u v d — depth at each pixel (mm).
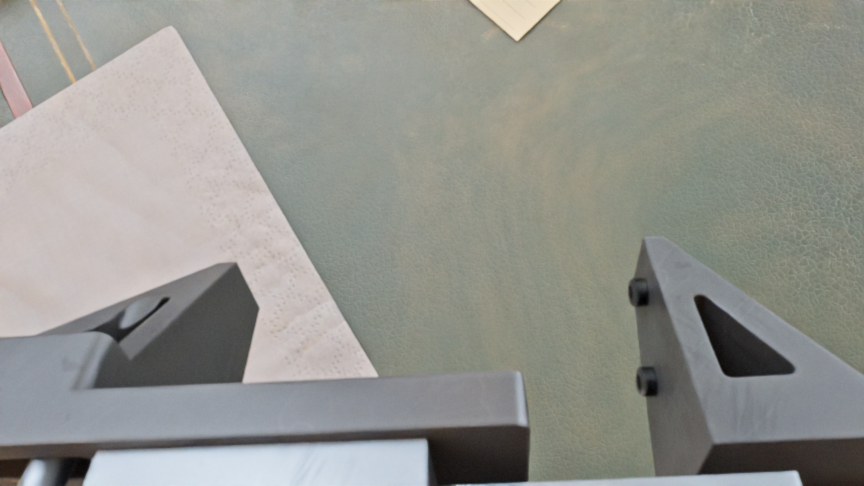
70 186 263
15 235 261
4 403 75
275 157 258
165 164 261
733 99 246
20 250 259
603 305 235
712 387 96
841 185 236
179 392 74
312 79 264
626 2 258
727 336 109
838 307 228
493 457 74
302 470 68
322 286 245
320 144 258
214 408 72
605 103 250
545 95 253
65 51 277
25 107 273
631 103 249
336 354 239
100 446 71
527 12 259
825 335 226
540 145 249
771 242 234
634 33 255
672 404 109
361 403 71
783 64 247
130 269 253
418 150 253
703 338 103
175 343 99
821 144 240
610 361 231
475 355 236
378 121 257
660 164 244
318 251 249
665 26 254
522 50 258
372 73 262
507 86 255
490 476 78
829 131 240
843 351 225
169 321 99
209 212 255
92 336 81
